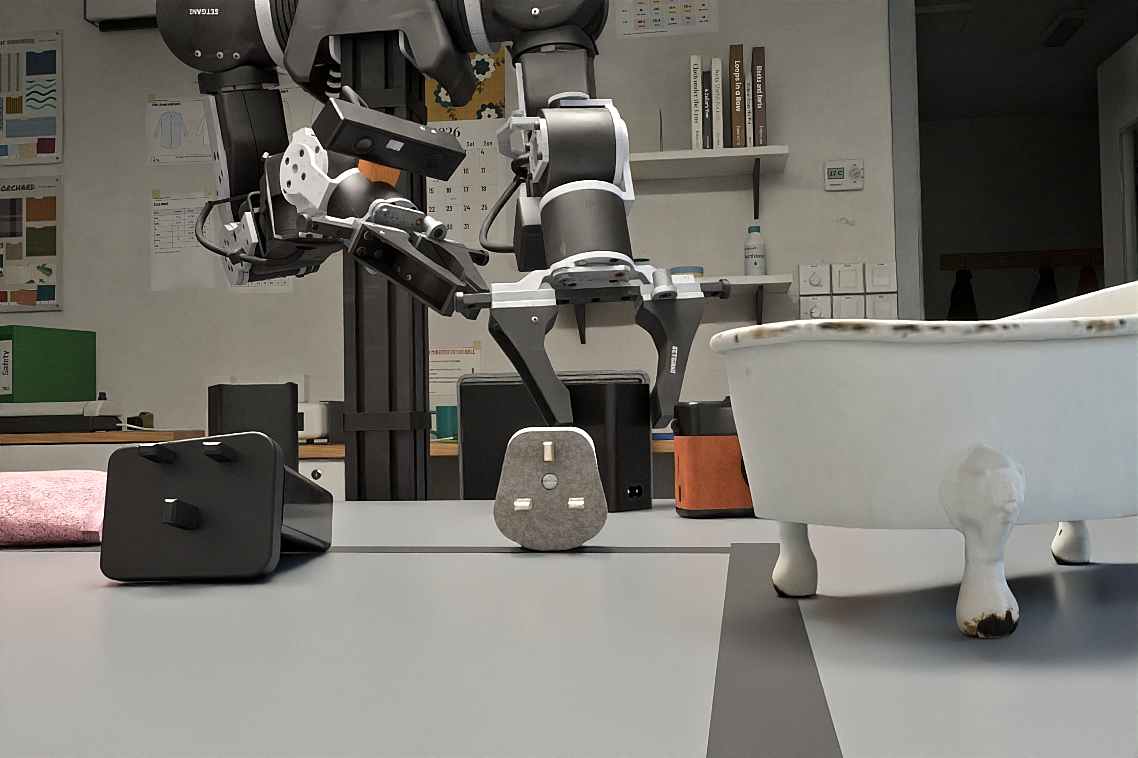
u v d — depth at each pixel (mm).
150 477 390
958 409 268
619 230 696
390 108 976
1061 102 6294
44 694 227
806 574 330
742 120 2889
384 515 666
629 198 717
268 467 390
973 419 269
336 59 972
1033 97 6185
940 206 6613
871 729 190
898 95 3042
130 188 3363
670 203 3132
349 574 403
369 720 202
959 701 208
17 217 3398
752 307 3090
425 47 937
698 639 272
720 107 2908
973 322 266
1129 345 286
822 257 3068
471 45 979
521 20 935
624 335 3137
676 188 3131
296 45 957
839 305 3026
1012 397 272
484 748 184
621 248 691
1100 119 3930
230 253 978
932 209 6619
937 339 264
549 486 465
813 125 3083
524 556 448
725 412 607
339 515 673
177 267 3332
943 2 4739
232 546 384
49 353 3174
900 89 3042
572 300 697
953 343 268
